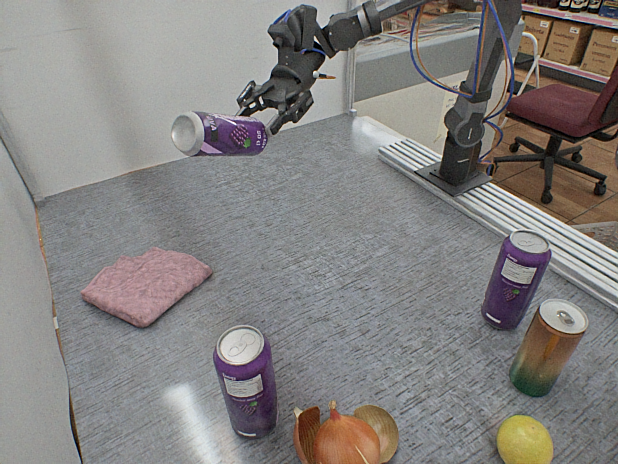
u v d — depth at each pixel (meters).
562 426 0.561
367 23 0.754
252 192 1.017
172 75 1.029
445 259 0.819
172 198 1.003
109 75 0.960
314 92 1.272
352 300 0.742
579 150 2.599
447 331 0.685
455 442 0.548
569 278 0.762
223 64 1.085
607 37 3.361
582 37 3.581
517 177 2.549
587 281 0.733
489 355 0.649
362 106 1.847
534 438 0.478
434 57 1.930
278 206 0.969
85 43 0.903
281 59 0.749
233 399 0.488
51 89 0.915
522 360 0.573
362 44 2.445
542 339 0.528
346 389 0.609
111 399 0.604
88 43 0.906
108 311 0.717
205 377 0.629
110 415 0.586
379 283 0.772
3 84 0.862
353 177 1.060
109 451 0.548
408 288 0.761
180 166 1.121
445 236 0.873
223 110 1.152
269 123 0.710
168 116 1.076
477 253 0.830
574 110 2.150
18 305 0.533
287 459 0.536
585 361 0.637
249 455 0.540
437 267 0.802
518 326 0.675
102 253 0.853
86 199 1.008
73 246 0.872
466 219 0.916
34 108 0.916
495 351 0.654
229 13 1.026
